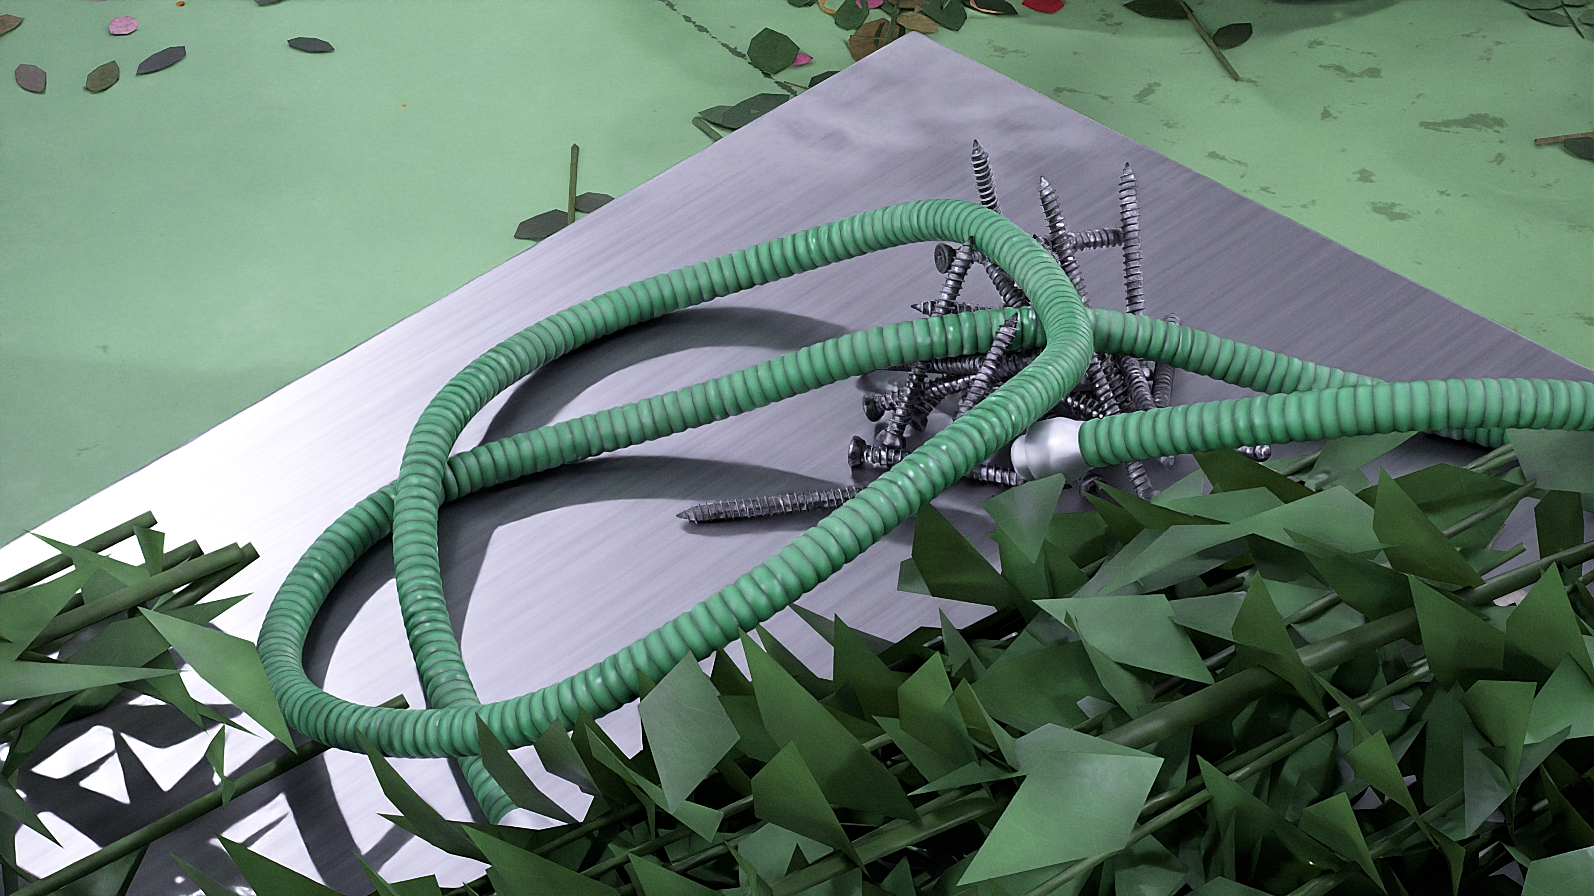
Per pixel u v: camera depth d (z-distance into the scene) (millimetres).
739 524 1405
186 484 1435
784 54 3095
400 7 3177
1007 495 1206
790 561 1187
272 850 1281
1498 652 1123
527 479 1430
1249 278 1511
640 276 1527
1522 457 1245
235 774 1311
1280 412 1214
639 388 1470
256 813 1295
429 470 1388
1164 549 1184
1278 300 1499
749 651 1038
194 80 3102
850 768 1047
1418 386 1205
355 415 1464
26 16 3187
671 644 1183
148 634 1299
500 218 2935
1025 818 1007
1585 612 1173
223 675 1254
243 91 3087
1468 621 1117
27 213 2964
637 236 1548
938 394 1432
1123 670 1123
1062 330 1319
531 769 1307
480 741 1166
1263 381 1425
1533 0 3117
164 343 2827
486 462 1416
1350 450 1313
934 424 1446
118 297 2874
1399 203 2906
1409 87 3028
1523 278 2826
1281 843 1086
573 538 1402
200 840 1286
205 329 2838
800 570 1187
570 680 1196
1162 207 1550
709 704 1087
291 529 1412
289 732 1326
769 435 1445
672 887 999
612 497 1419
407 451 1397
